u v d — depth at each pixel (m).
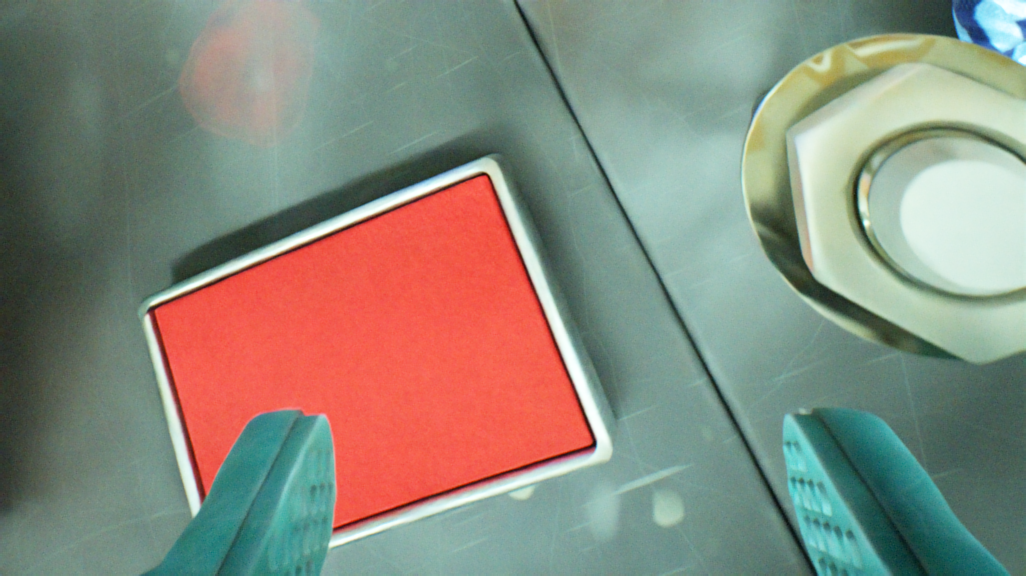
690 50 0.203
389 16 0.226
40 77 0.256
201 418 0.220
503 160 0.208
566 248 0.208
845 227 0.070
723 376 0.197
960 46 0.079
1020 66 0.078
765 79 0.198
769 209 0.082
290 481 0.111
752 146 0.083
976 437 0.184
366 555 0.218
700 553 0.196
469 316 0.202
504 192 0.200
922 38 0.080
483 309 0.201
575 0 0.212
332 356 0.211
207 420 0.219
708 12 0.203
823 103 0.081
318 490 0.120
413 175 0.221
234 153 0.236
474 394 0.200
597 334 0.205
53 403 0.247
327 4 0.231
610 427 0.194
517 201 0.203
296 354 0.214
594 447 0.192
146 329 0.224
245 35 0.238
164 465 0.235
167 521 0.234
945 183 0.064
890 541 0.094
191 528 0.104
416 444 0.203
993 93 0.068
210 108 0.239
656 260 0.203
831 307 0.080
